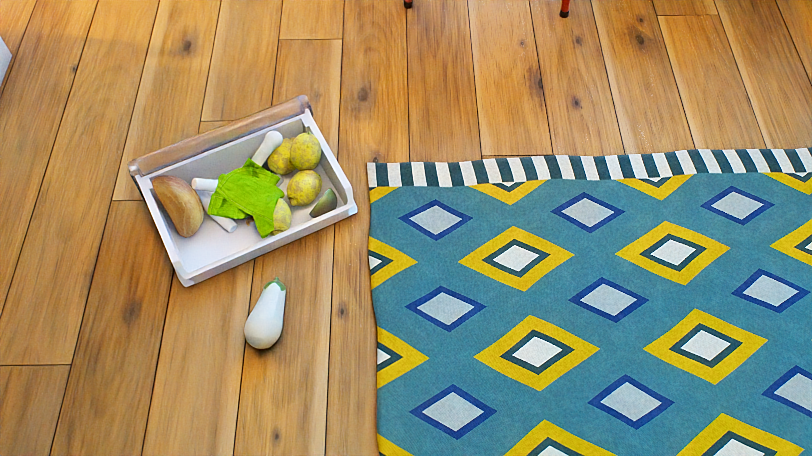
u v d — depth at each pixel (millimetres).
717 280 1597
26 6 2081
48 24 2041
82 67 1952
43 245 1655
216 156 1680
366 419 1439
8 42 2003
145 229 1677
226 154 1691
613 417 1434
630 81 1922
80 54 1978
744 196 1717
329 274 1614
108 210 1707
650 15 2058
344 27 2033
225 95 1898
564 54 1976
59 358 1508
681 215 1689
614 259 1626
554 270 1611
